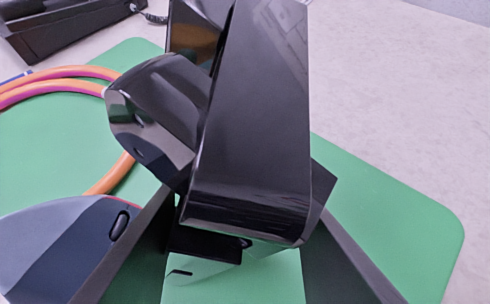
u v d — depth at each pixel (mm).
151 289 70
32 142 291
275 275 209
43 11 349
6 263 164
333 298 62
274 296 201
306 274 83
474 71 327
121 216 217
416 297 197
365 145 274
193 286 207
